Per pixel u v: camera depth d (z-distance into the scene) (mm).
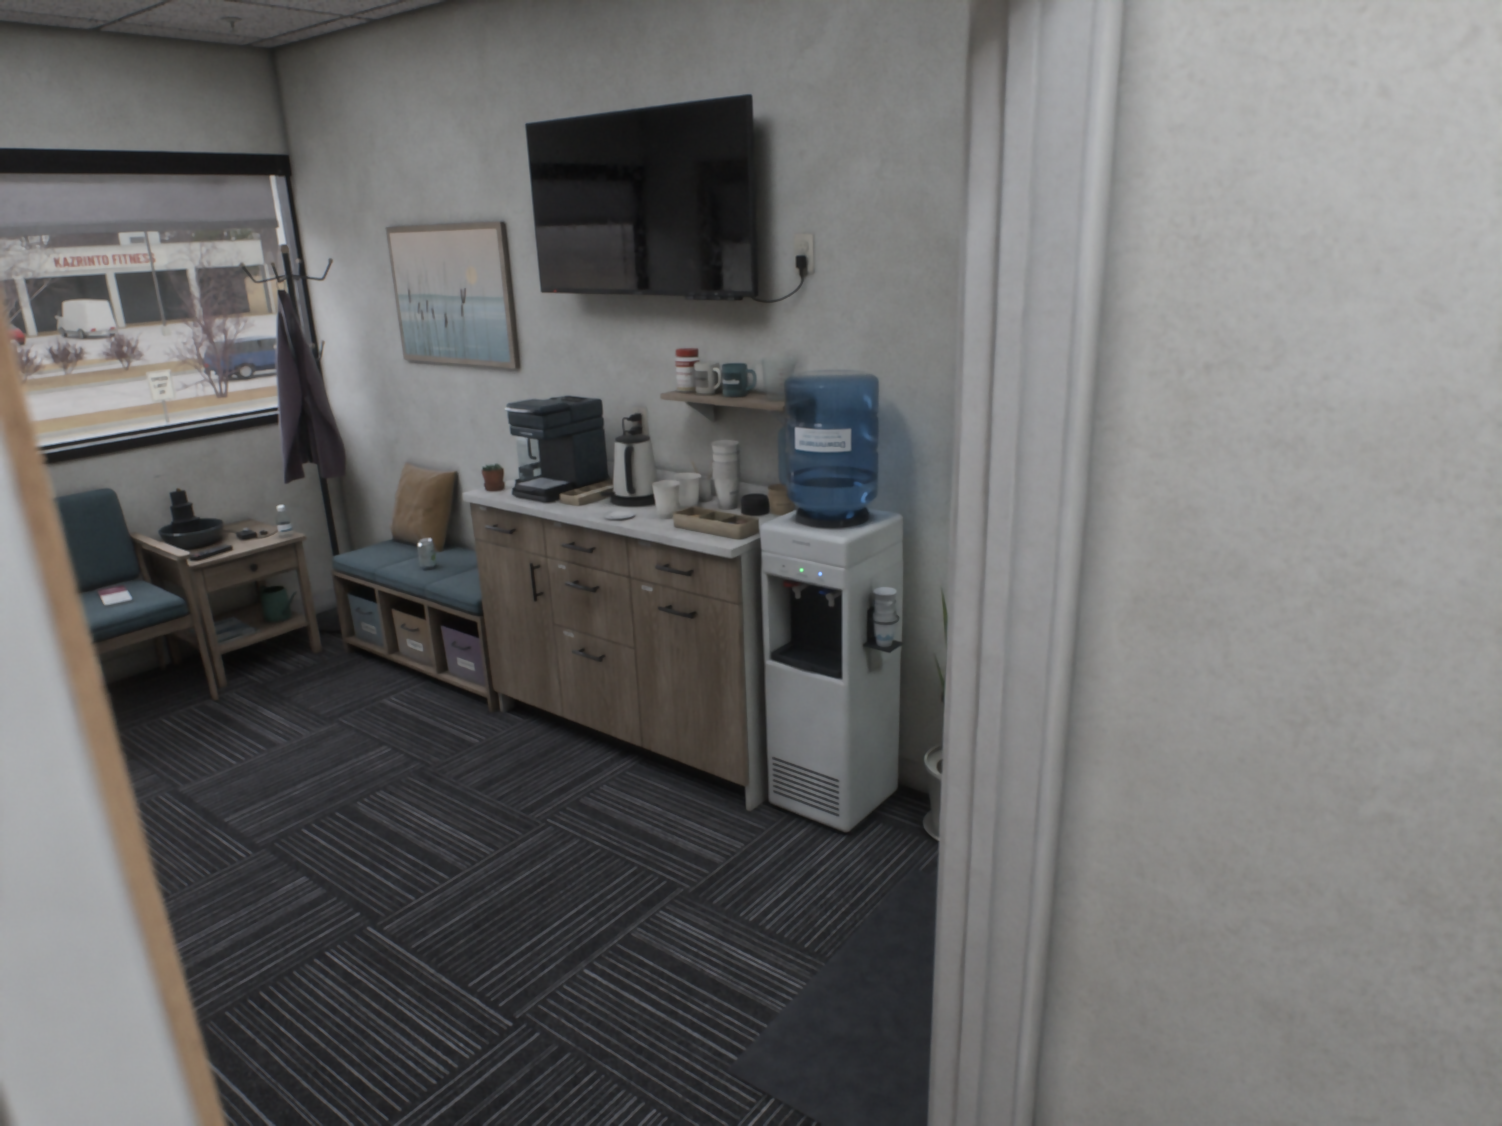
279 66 4347
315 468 4885
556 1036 2332
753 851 3011
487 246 3810
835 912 2731
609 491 3491
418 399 4400
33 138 3709
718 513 3116
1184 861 1168
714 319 3277
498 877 2921
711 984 2482
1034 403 1061
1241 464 1008
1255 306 960
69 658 448
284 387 4368
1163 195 982
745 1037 2314
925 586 3071
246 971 2562
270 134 4405
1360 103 863
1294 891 1097
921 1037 2287
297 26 3907
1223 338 986
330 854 3050
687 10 3007
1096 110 947
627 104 3245
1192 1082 1244
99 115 3868
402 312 4253
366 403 4661
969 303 1074
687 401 3218
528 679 3727
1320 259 916
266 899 2846
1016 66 963
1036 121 978
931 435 2913
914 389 2904
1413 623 953
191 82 4109
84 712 457
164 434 4288
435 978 2525
